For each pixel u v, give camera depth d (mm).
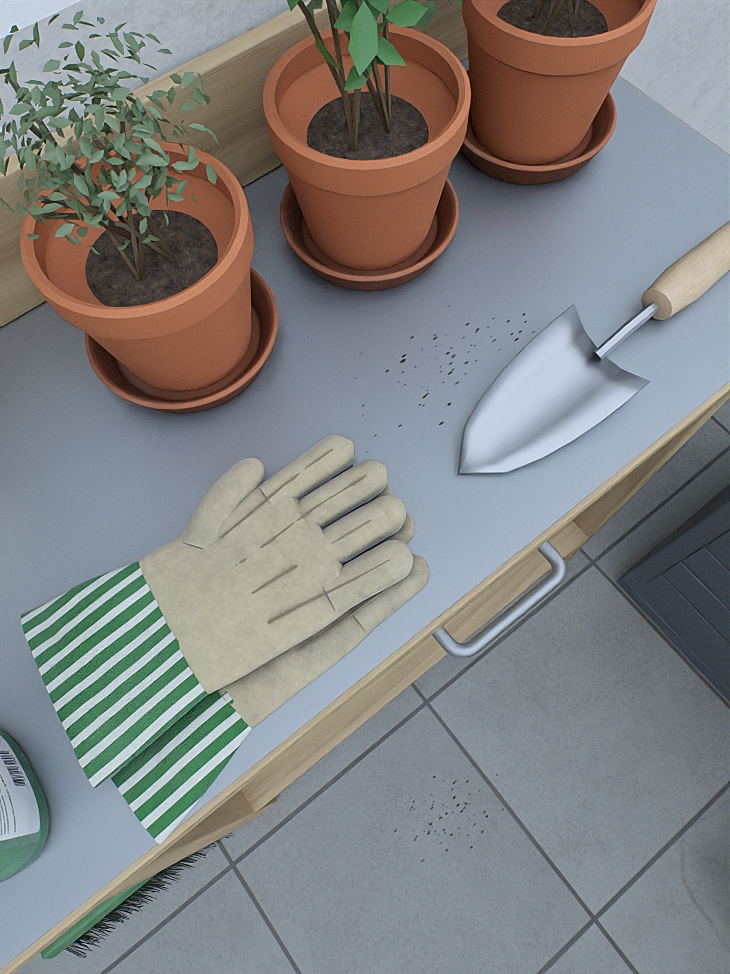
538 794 1071
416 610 388
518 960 988
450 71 401
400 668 941
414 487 418
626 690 1128
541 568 991
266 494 393
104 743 344
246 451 430
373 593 372
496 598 976
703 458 1286
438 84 418
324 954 996
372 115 425
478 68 454
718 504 878
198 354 393
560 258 483
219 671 360
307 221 454
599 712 1116
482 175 515
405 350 456
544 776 1081
